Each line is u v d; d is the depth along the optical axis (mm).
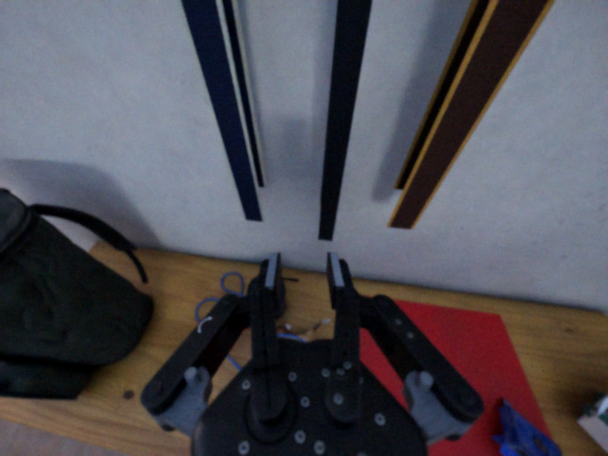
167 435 443
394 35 237
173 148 404
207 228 590
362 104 294
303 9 234
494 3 149
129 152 430
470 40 188
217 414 83
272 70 282
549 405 453
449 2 213
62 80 341
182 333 565
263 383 84
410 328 109
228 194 474
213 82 219
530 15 150
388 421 79
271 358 94
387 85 273
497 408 449
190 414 89
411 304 587
